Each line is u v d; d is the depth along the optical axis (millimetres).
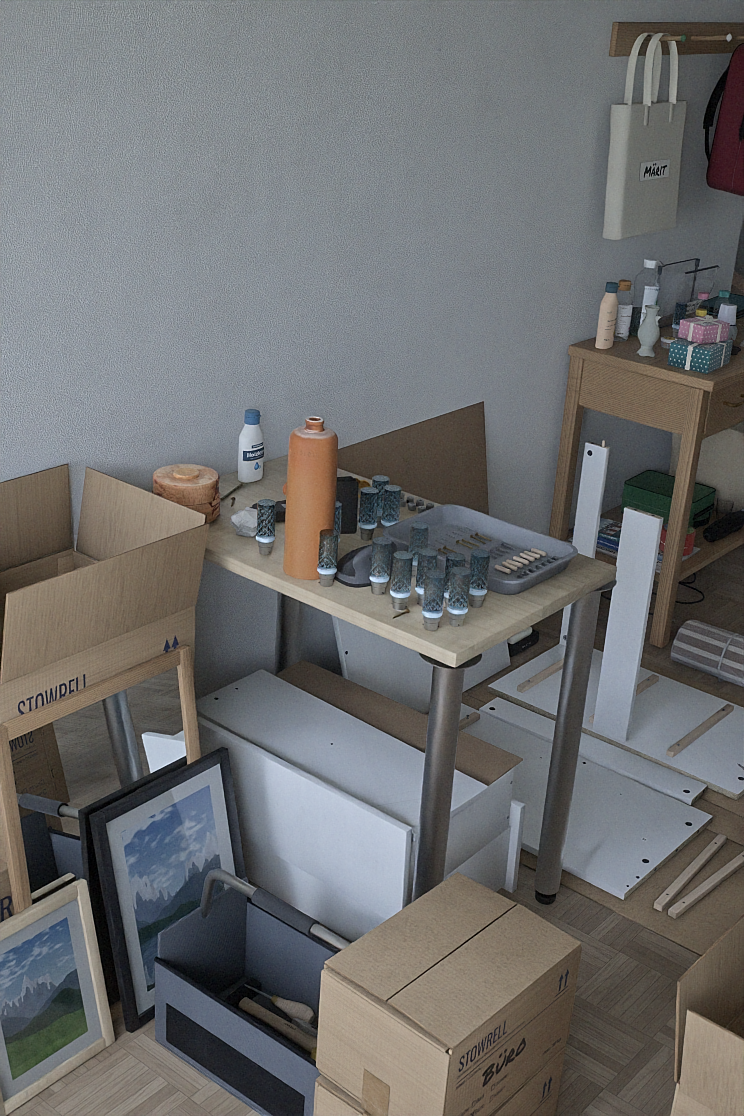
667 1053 2394
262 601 3067
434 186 3093
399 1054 1888
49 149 2278
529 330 3577
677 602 4075
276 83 2626
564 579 2415
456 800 2515
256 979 2478
